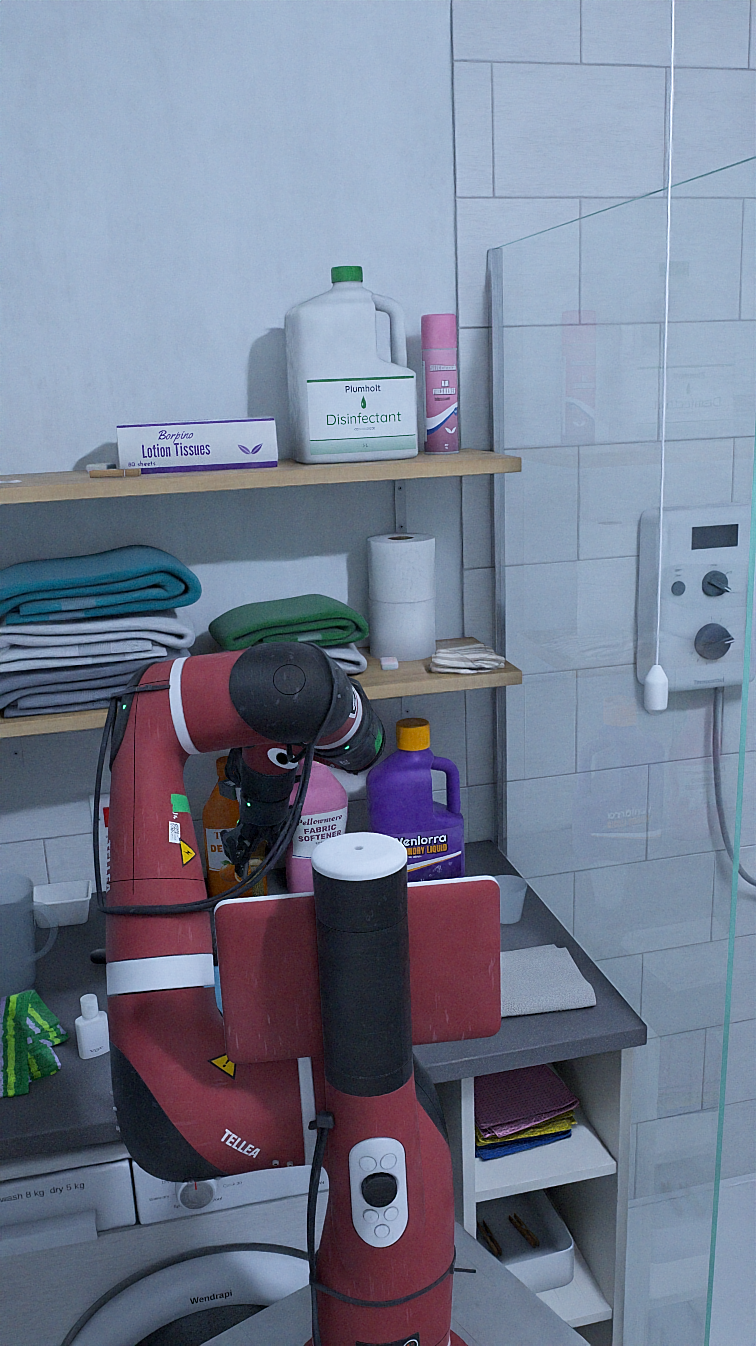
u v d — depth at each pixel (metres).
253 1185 1.395
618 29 1.743
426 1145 1.026
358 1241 0.979
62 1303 1.379
